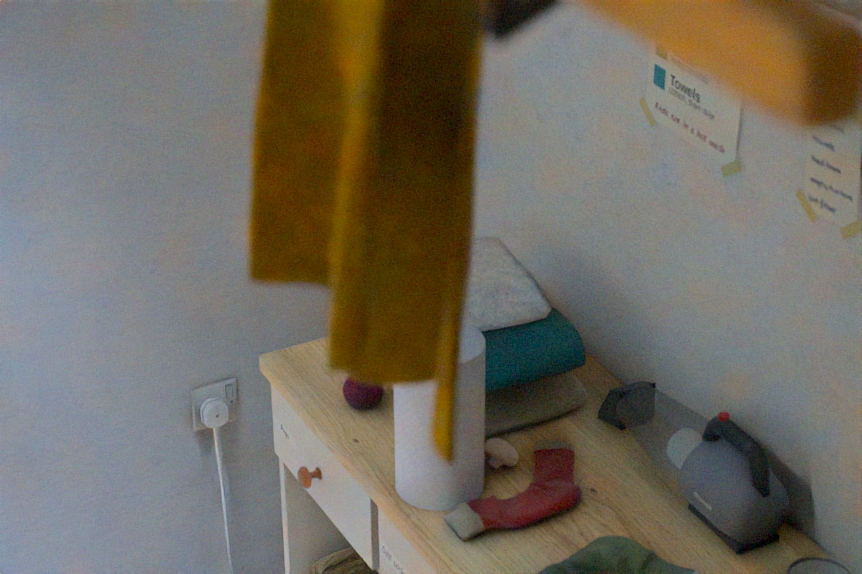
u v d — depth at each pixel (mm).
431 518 2514
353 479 2659
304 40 920
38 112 2909
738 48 493
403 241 1013
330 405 2763
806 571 2351
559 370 2683
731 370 2559
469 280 2710
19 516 3220
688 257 2590
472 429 2487
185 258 3157
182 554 3430
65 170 2976
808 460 2444
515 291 2696
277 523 3509
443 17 911
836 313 2316
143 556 3389
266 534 3508
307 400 2775
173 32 2962
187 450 3333
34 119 2911
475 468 2525
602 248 2798
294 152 950
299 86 932
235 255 3203
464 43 908
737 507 2399
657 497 2555
